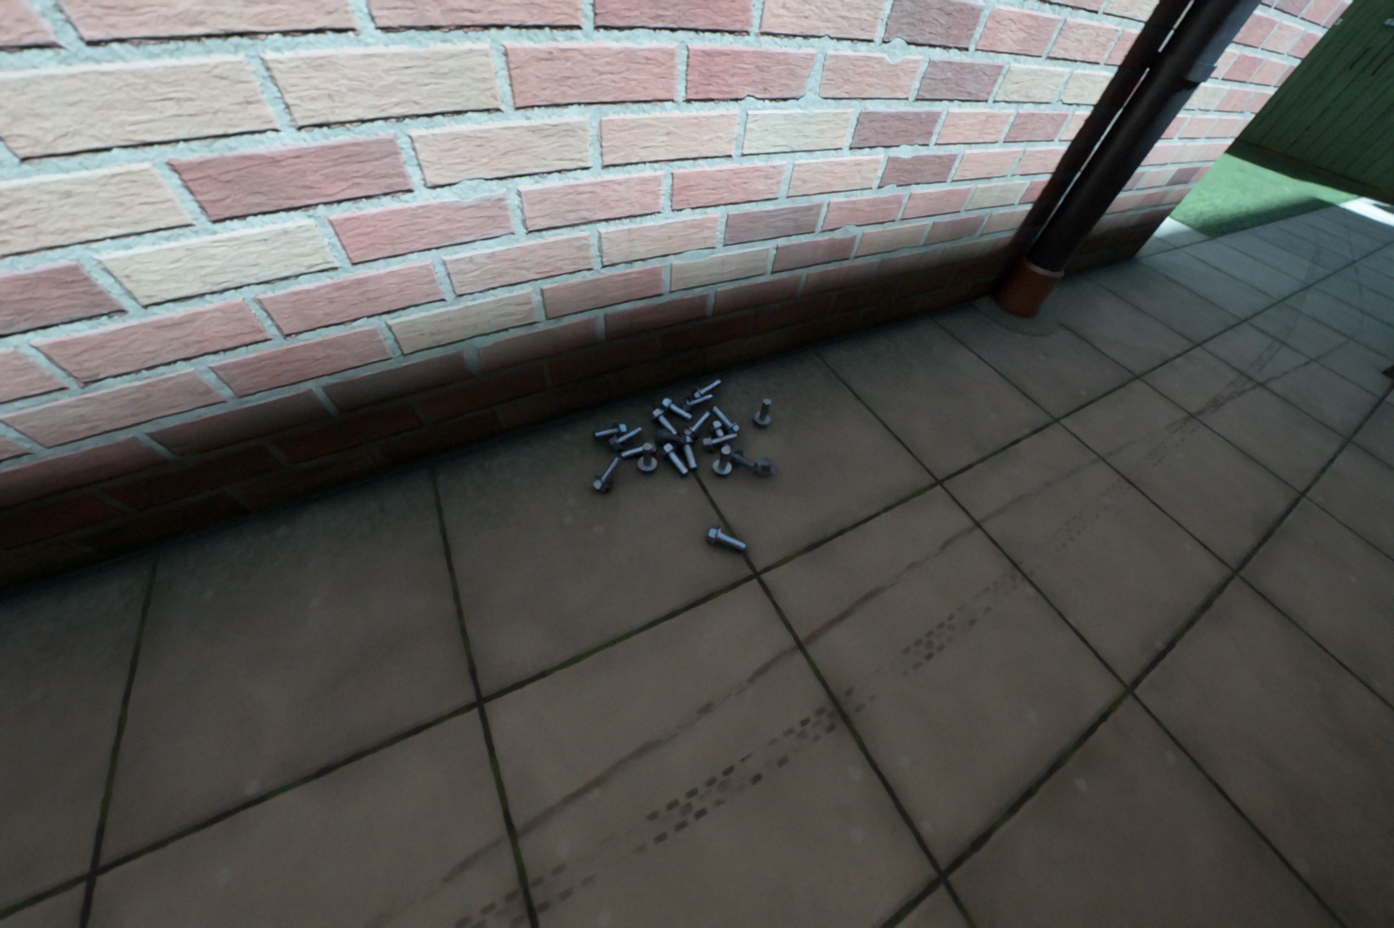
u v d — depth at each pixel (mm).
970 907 479
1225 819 544
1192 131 1194
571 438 874
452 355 684
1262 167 3351
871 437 941
